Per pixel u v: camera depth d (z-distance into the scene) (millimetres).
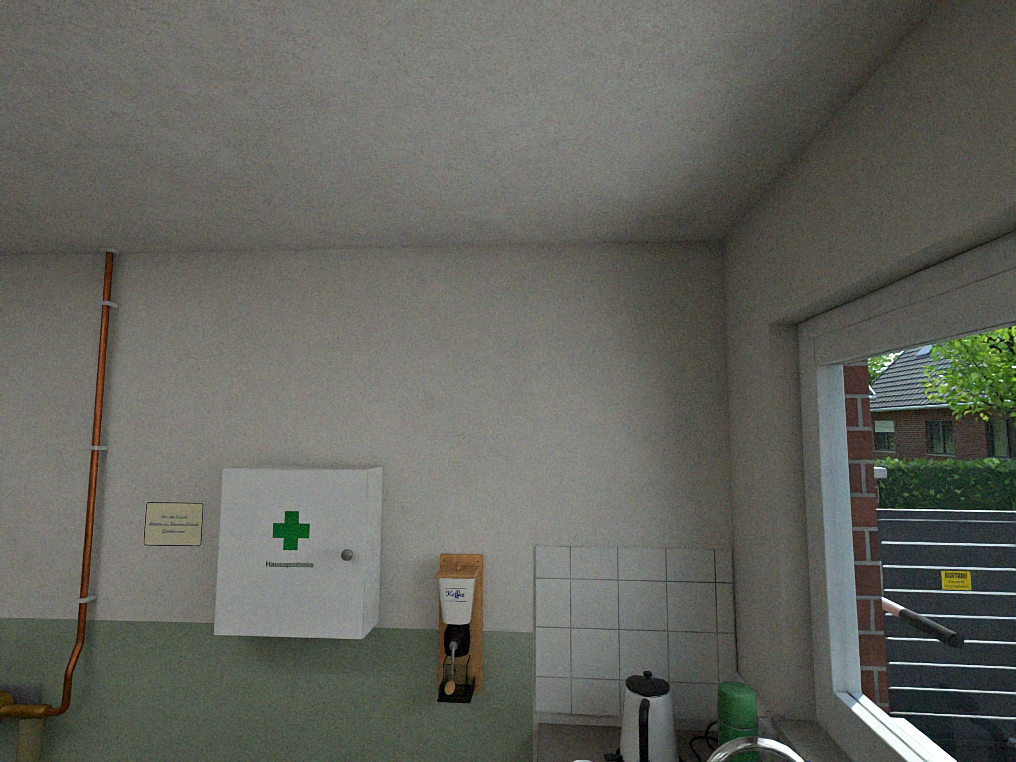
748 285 1577
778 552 1378
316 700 1771
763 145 1212
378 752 1742
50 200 1521
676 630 1701
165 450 1890
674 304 1805
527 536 1770
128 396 1919
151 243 1866
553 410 1802
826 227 1133
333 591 1640
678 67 953
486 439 1810
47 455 1921
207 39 890
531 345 1828
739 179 1375
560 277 1842
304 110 1085
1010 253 767
